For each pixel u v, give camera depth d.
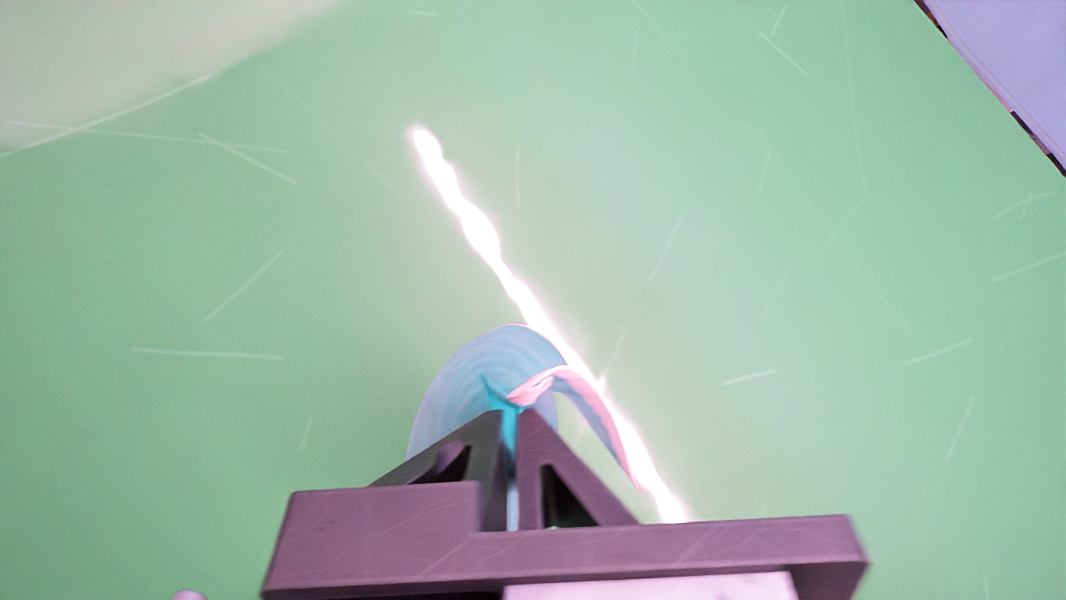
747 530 0.093
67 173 0.485
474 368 0.205
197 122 0.508
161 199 0.489
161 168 0.495
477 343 0.270
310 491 0.103
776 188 0.556
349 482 0.454
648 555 0.091
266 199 0.499
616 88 0.562
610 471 0.478
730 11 0.598
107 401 0.449
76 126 0.495
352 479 0.455
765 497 0.488
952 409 0.524
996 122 0.602
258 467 0.450
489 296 0.501
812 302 0.533
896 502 0.499
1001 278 0.561
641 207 0.536
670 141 0.555
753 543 0.092
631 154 0.547
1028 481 0.517
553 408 0.219
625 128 0.553
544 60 0.560
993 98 0.609
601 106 0.556
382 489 0.103
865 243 0.553
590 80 0.561
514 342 0.260
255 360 0.467
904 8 0.623
